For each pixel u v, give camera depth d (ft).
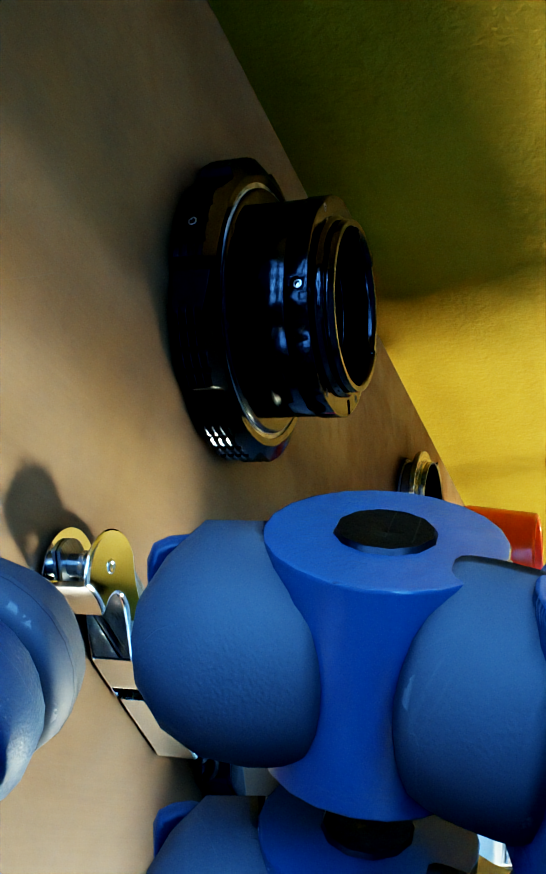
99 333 0.787
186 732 0.271
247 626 0.260
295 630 0.261
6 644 0.335
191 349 0.895
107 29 0.806
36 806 0.698
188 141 0.948
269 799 0.326
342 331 1.082
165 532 0.892
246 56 1.296
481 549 0.273
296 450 1.232
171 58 0.916
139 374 0.849
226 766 0.940
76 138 0.759
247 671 0.259
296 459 1.232
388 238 1.655
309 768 0.274
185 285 0.893
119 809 0.807
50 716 0.359
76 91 0.760
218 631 0.261
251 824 0.317
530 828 0.243
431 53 1.254
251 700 0.260
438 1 1.175
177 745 0.841
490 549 0.273
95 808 0.772
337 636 0.257
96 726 0.775
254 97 1.113
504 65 1.259
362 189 1.537
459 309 1.848
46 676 0.353
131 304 0.838
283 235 0.918
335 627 0.257
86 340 0.769
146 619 0.276
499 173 1.462
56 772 0.722
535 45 1.222
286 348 0.913
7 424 0.672
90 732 0.767
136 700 0.798
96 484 0.780
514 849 0.258
